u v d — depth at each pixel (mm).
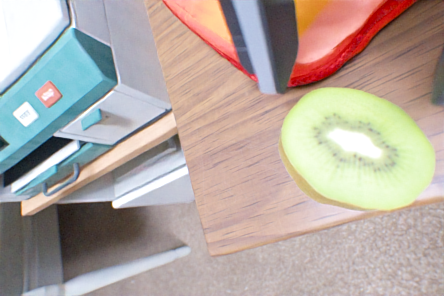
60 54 265
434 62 125
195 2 165
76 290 666
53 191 450
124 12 344
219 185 178
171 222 1140
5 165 380
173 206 1145
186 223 1097
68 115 308
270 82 79
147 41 364
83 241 1447
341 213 137
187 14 171
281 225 153
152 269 1164
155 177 676
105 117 334
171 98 211
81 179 467
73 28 258
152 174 682
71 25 263
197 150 192
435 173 120
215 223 176
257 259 918
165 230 1152
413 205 123
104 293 1308
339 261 785
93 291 1353
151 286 1156
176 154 648
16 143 343
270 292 882
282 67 78
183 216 1110
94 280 705
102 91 284
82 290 677
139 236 1230
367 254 750
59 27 259
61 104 295
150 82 330
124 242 1277
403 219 717
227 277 970
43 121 314
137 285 1200
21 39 285
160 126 381
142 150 414
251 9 59
